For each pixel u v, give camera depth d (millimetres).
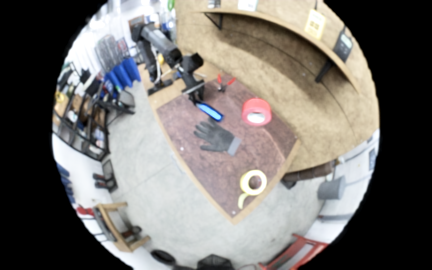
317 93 263
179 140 416
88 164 576
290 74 335
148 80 616
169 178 1085
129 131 1331
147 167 1111
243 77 589
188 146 407
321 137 319
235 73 622
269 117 394
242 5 180
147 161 1151
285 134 460
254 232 747
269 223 801
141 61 2148
